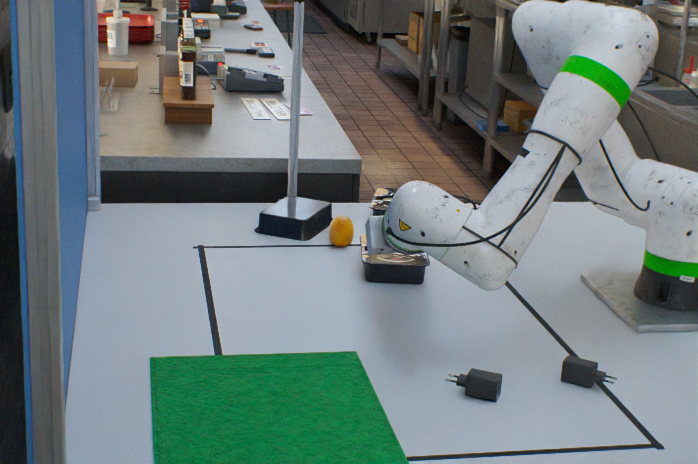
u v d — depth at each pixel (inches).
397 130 291.17
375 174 247.61
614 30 73.59
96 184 103.60
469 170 255.24
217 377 70.58
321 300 84.56
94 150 102.87
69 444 61.92
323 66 380.03
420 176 247.95
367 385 70.59
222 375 70.88
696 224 82.95
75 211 80.74
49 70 39.74
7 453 80.07
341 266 92.05
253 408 66.81
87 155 102.63
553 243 100.80
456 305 85.00
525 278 91.55
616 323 83.17
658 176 85.12
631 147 87.81
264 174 111.44
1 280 76.93
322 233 100.14
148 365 72.13
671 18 203.39
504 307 85.11
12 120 82.10
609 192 88.13
